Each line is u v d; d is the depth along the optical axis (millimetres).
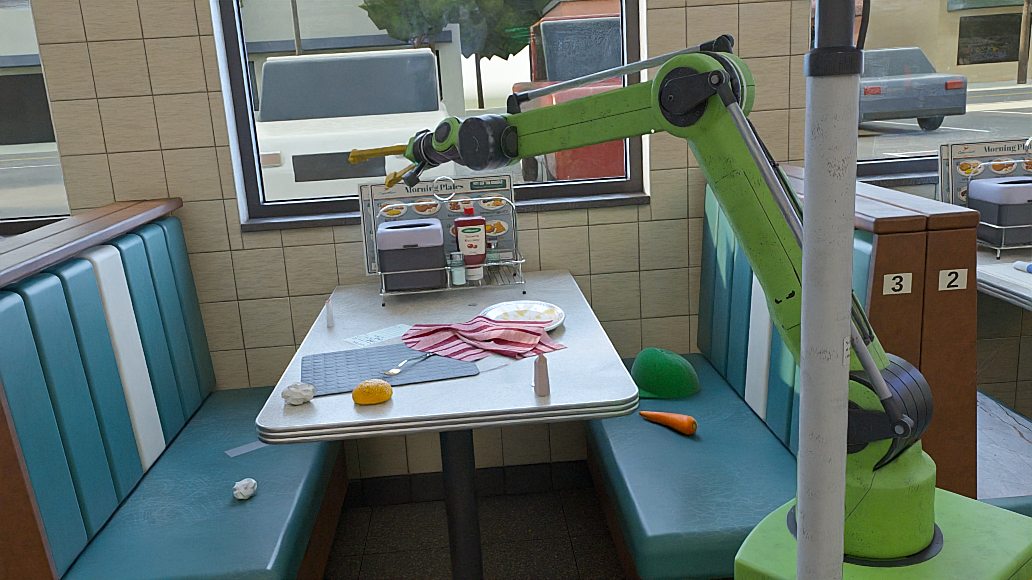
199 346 2528
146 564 1667
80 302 1832
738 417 2181
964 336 1563
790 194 1190
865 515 1127
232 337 2660
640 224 2652
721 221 2425
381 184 2501
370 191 2499
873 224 1509
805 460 990
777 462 1923
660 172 2617
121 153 2510
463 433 1827
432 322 2144
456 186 2523
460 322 2128
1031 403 2876
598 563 2408
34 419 1594
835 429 966
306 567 2058
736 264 2298
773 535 1215
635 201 2617
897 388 1120
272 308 2645
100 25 2424
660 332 2739
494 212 2540
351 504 2809
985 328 2802
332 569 2464
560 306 2217
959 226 1514
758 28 2533
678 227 2662
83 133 2490
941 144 2590
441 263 2322
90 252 1962
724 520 1692
